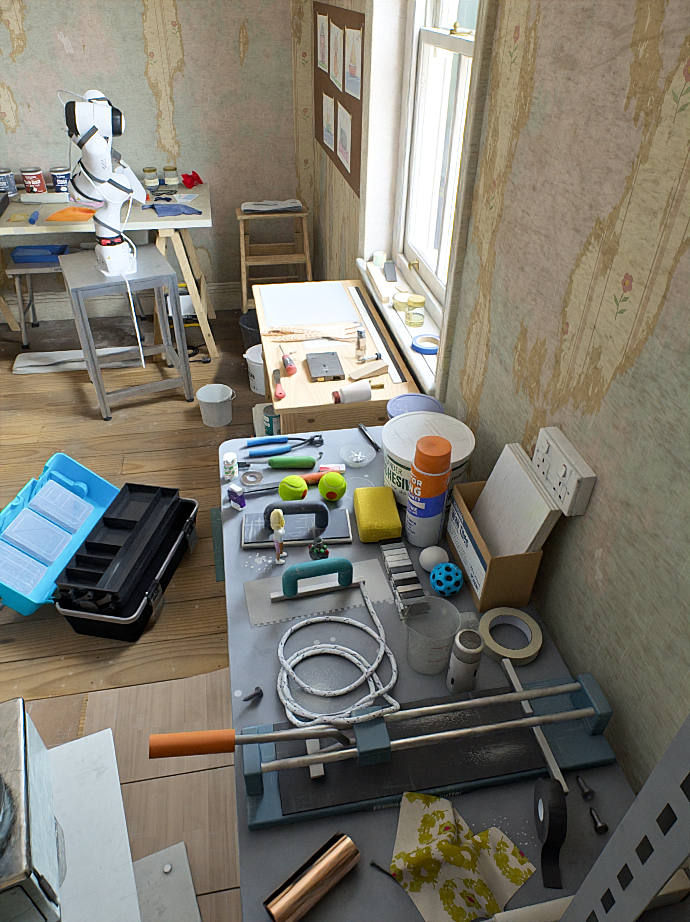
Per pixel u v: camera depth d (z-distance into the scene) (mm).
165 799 1707
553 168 1090
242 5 3237
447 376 1733
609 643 1064
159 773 1762
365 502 1426
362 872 884
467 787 963
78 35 3190
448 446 1266
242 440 1694
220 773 1765
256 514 1438
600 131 948
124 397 3105
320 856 867
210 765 1782
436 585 1256
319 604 1257
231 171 3696
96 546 2158
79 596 2027
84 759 1109
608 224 951
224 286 4086
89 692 1960
